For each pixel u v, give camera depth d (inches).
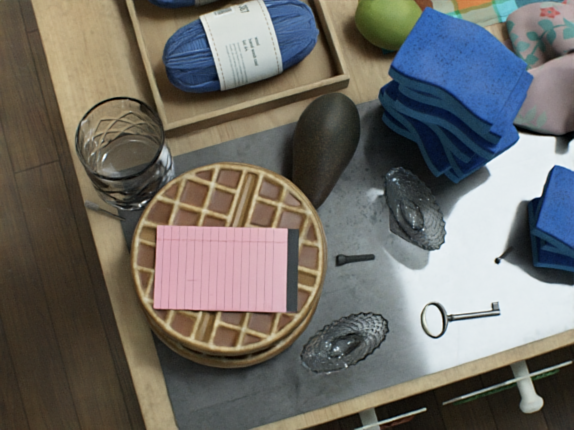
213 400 41.09
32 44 76.89
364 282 42.11
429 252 42.38
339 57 42.97
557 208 39.53
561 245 39.72
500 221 42.67
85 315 72.72
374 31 42.44
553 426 71.30
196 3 42.98
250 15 41.33
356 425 71.26
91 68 44.05
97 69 44.04
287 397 41.13
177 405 41.04
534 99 42.33
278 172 43.03
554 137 43.44
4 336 72.36
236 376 41.29
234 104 43.59
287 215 39.71
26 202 74.37
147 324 41.81
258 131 43.51
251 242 39.21
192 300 38.73
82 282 73.20
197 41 41.34
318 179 41.25
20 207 74.30
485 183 43.00
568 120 42.92
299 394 41.16
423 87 36.68
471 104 35.95
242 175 39.96
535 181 43.03
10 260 73.49
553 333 41.72
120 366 72.00
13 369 71.89
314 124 40.71
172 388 41.17
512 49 44.23
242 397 41.12
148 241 39.41
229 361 39.93
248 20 41.22
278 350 40.07
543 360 72.25
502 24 44.60
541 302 41.98
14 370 71.87
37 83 76.25
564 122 43.06
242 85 43.76
